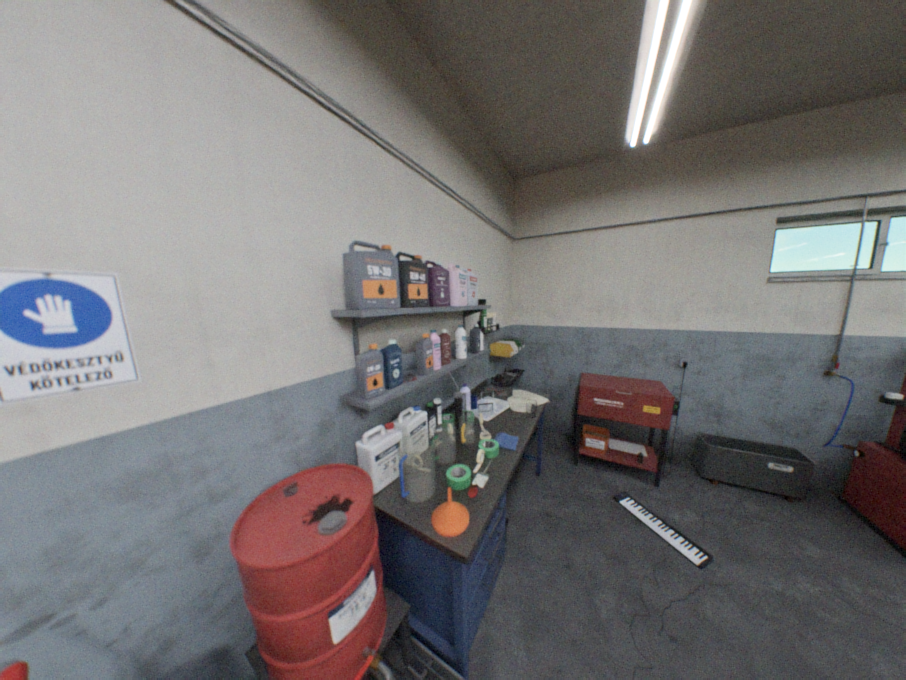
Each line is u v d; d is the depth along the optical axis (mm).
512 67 1556
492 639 1221
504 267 2978
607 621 1276
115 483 563
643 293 2591
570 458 2728
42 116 444
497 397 2296
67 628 491
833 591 1300
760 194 2046
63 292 487
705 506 1999
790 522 1784
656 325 2575
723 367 2346
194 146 652
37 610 457
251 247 790
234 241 750
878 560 1429
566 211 2842
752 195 2072
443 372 1496
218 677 744
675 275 2434
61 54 453
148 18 550
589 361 2960
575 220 2810
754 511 1913
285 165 858
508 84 1686
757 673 1018
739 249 2169
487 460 1372
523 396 2303
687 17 996
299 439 966
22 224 439
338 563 649
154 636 618
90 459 529
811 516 1817
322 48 931
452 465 1333
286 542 638
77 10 461
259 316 823
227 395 758
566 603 1372
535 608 1353
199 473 705
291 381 928
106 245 536
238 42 709
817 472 2093
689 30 1035
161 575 634
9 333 433
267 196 818
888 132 1632
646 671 1070
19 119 422
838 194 1816
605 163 2583
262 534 659
